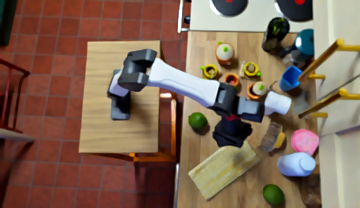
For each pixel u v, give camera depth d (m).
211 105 0.753
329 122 0.528
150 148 1.083
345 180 0.478
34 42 2.251
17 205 1.974
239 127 0.877
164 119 2.052
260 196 1.038
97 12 2.282
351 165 0.462
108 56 1.181
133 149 1.086
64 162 2.023
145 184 1.955
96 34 2.238
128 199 1.940
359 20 0.460
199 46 1.186
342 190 0.485
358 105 0.433
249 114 0.795
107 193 1.956
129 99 1.123
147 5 2.272
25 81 2.180
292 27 1.179
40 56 2.221
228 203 1.038
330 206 0.511
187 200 1.048
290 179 1.045
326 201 0.527
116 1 2.297
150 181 1.958
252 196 1.039
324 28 0.572
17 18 2.309
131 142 1.093
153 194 1.937
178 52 2.165
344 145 0.486
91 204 1.946
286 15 1.184
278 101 0.968
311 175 0.985
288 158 0.936
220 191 1.049
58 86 2.156
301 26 1.177
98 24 2.257
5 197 1.993
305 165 0.850
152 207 1.918
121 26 2.242
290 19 1.182
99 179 1.981
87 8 2.295
